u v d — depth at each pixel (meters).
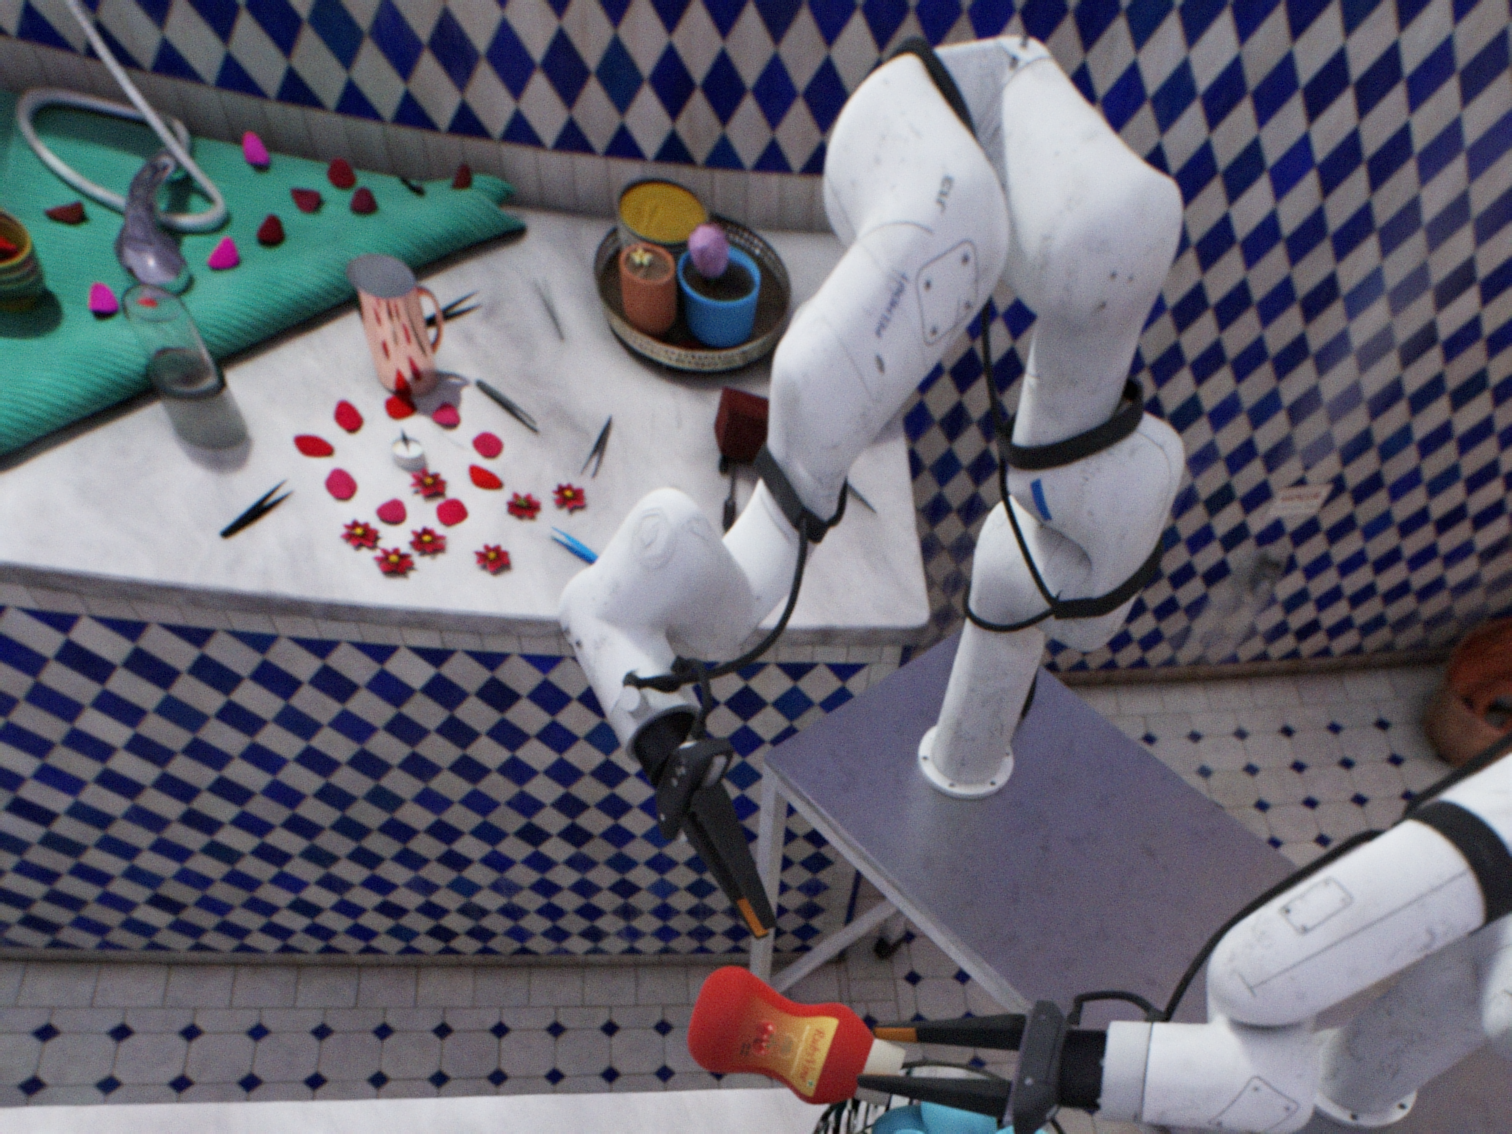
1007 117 0.801
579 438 1.514
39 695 1.476
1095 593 1.032
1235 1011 0.670
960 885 1.268
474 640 1.405
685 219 1.592
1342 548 2.310
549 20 1.556
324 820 1.686
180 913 1.881
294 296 1.511
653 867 1.826
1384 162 1.781
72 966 1.989
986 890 1.267
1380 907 0.623
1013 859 1.291
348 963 2.035
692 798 0.844
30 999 1.954
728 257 1.532
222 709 1.494
